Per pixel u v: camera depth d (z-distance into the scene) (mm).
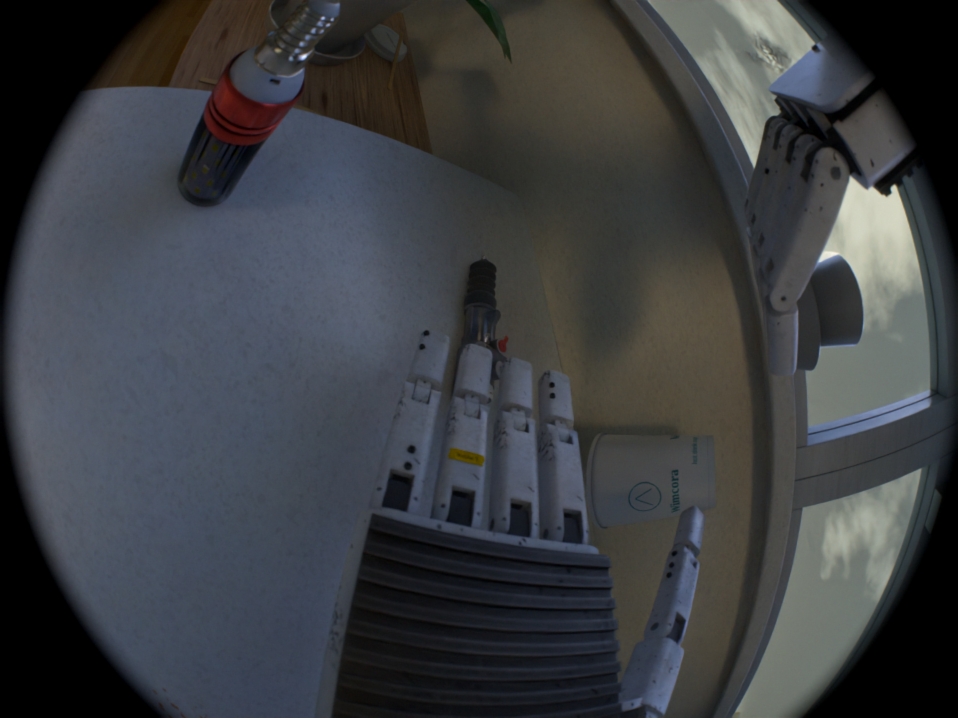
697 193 262
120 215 74
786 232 73
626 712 60
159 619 59
